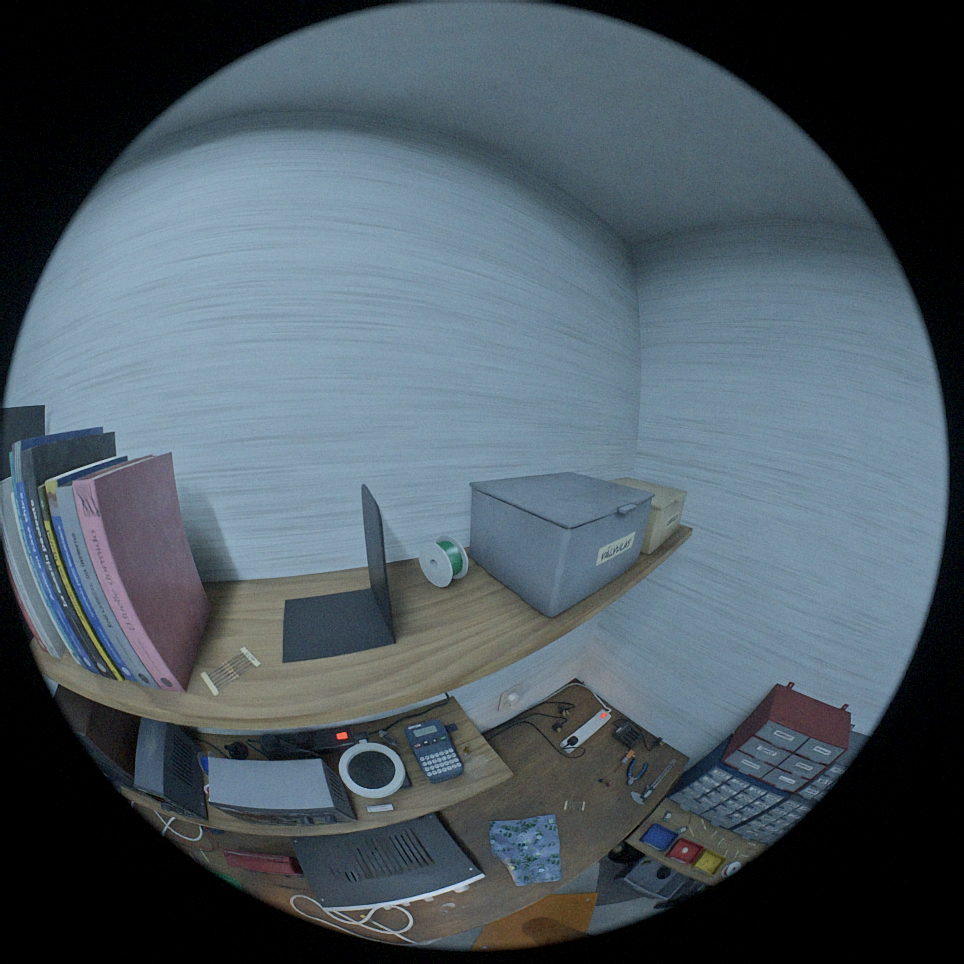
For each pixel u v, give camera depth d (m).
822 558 0.241
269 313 0.250
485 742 0.418
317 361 0.302
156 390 0.180
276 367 0.275
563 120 0.197
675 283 0.524
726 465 0.500
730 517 0.491
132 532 0.095
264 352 0.261
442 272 0.356
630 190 0.362
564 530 0.269
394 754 0.269
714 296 0.435
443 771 0.317
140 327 0.136
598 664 0.848
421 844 0.220
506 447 0.483
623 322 0.615
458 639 0.257
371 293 0.314
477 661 0.227
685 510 0.609
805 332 0.238
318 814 0.136
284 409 0.292
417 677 0.202
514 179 0.364
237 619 0.213
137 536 0.101
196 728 0.200
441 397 0.403
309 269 0.260
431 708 0.505
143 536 0.110
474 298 0.393
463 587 0.356
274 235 0.214
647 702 0.627
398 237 0.306
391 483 0.389
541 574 0.299
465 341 0.403
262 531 0.300
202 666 0.130
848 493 0.188
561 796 0.403
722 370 0.475
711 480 0.540
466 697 0.588
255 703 0.125
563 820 0.310
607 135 0.207
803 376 0.276
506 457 0.488
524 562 0.324
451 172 0.303
